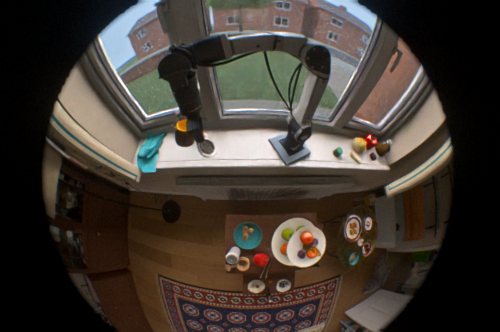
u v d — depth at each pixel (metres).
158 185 1.004
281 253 0.608
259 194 0.889
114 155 0.339
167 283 0.925
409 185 0.279
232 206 1.290
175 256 1.079
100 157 0.262
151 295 0.806
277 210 1.271
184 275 1.001
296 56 0.163
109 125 0.326
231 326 0.724
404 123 0.299
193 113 0.246
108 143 0.343
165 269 1.005
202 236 1.177
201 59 0.137
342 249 0.695
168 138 0.580
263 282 0.705
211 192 0.843
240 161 0.524
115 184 1.114
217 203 1.301
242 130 0.581
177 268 1.027
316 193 0.936
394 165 0.501
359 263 0.621
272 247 0.634
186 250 1.114
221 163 0.522
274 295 0.920
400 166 0.502
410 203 0.633
